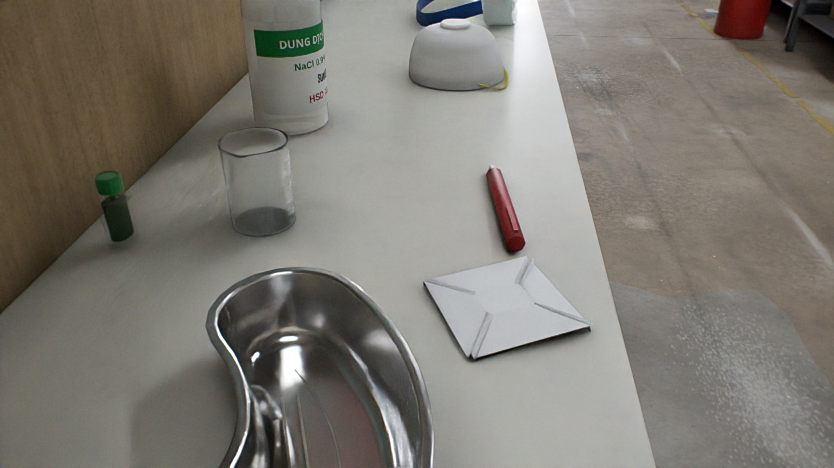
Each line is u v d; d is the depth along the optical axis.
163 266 0.459
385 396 0.341
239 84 0.790
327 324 0.386
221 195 0.549
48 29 0.449
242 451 0.270
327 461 0.315
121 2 0.537
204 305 0.421
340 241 0.487
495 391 0.357
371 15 1.089
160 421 0.338
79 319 0.409
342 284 0.369
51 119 0.457
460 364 0.375
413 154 0.619
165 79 0.618
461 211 0.526
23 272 0.436
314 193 0.552
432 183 0.568
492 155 0.617
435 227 0.505
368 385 0.355
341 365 0.371
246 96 0.754
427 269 0.456
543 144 0.639
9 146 0.417
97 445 0.325
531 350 0.385
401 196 0.547
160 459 0.318
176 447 0.324
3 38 0.407
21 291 0.435
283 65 0.616
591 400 0.351
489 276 0.437
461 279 0.436
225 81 0.763
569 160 0.608
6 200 0.417
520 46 0.932
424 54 0.773
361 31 1.001
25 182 0.433
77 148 0.488
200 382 0.362
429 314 0.413
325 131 0.666
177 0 0.634
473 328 0.394
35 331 0.399
